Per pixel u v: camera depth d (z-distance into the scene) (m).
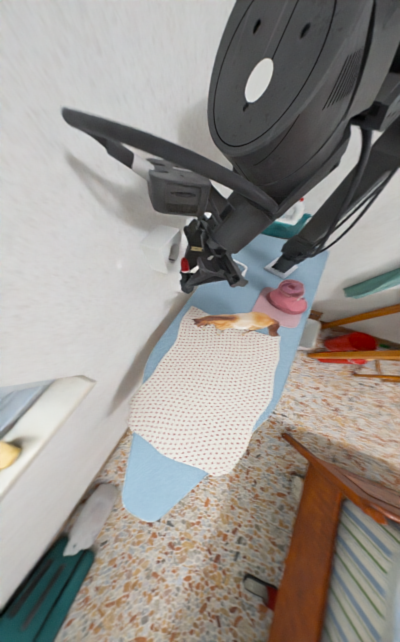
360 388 1.132
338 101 0.066
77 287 0.168
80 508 0.876
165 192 0.105
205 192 0.110
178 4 0.118
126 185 0.156
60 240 0.131
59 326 0.173
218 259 0.179
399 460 0.961
